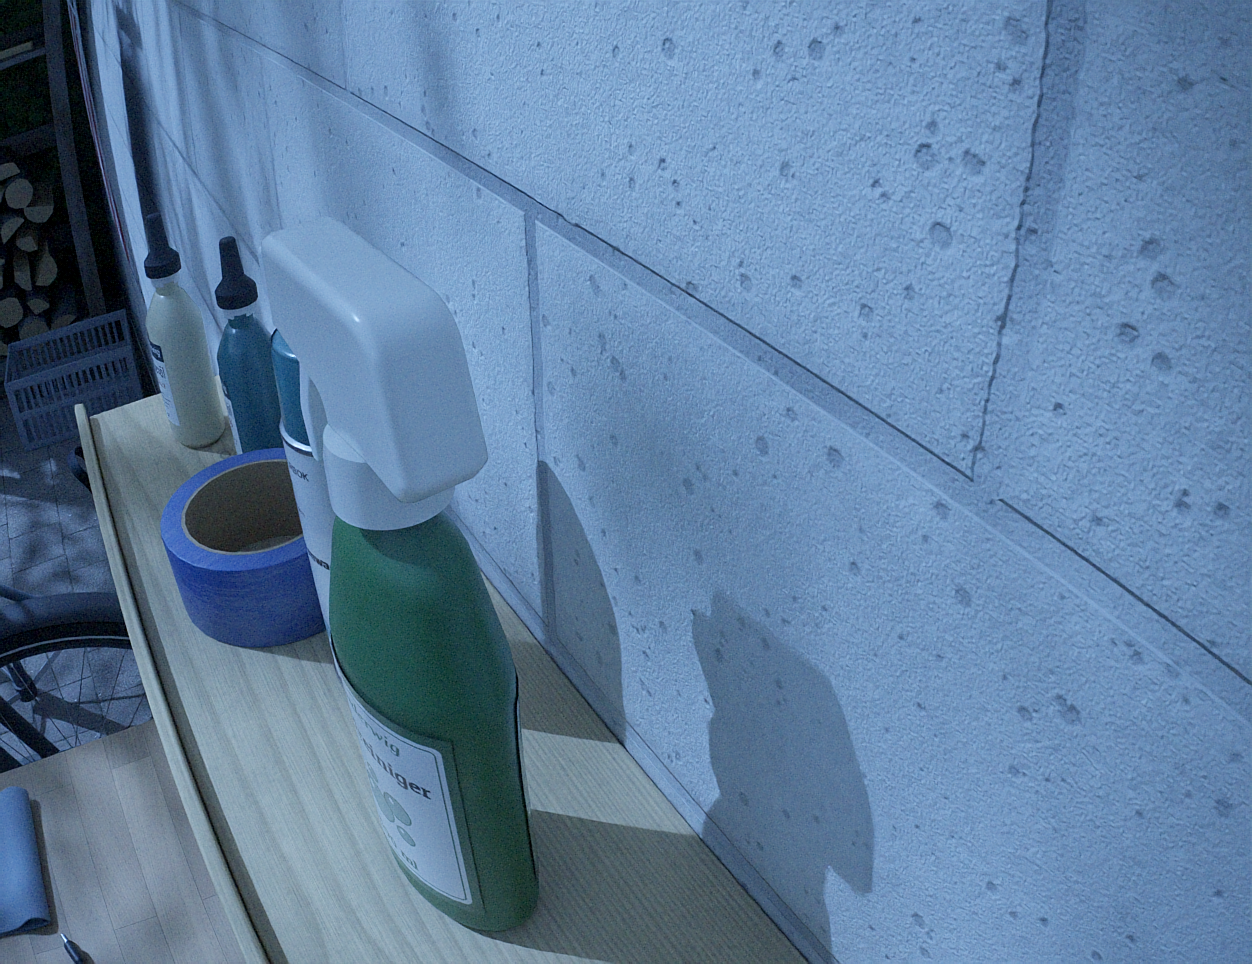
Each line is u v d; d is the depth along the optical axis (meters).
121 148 2.011
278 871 0.369
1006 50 0.165
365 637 0.282
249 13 0.630
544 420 0.393
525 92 0.324
